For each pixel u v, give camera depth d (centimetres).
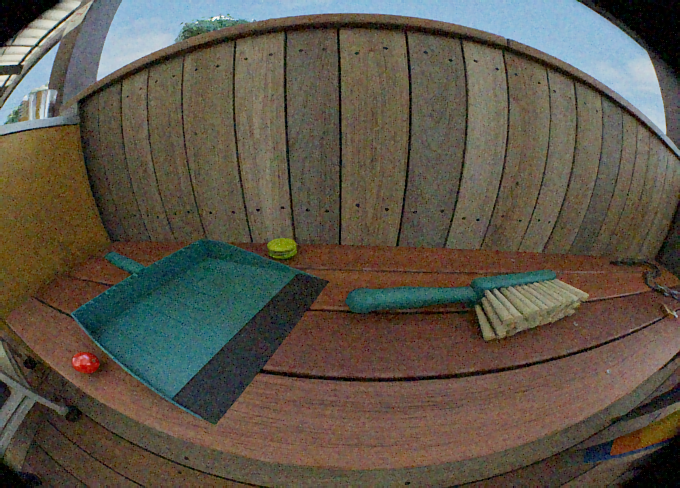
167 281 29.6
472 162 32.8
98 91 23.4
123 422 30.1
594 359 12.3
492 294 22.3
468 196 36.9
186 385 14.2
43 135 18.6
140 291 25.3
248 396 14.5
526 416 9.7
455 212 39.2
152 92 26.7
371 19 15.9
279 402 14.2
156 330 20.2
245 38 20.3
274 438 10.9
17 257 20.3
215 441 9.9
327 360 18.6
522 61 16.5
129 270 24.9
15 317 15.5
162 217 45.6
